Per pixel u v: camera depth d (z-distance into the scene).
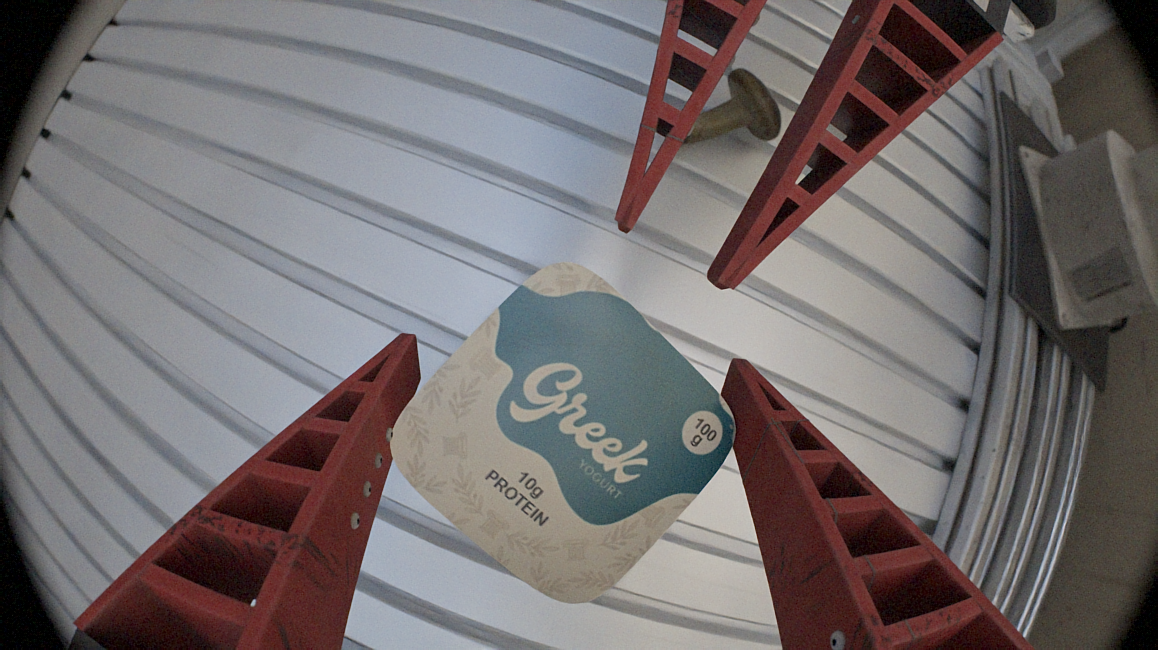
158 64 0.187
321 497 0.062
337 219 0.193
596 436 0.103
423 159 0.201
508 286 0.199
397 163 0.199
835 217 0.225
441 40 0.211
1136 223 0.135
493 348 0.101
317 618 0.055
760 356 0.209
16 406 0.148
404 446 0.096
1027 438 0.215
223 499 0.057
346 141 0.198
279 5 0.202
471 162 0.212
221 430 0.173
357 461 0.077
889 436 0.226
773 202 0.090
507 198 0.204
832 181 0.087
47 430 0.147
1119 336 0.251
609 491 0.103
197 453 0.169
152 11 0.189
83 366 0.169
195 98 0.189
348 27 0.205
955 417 0.222
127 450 0.161
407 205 0.198
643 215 0.210
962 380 0.225
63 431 0.151
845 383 0.213
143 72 0.195
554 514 0.100
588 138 0.225
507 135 0.208
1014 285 0.199
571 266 0.105
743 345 0.209
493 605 0.180
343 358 0.186
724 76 0.228
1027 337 0.205
